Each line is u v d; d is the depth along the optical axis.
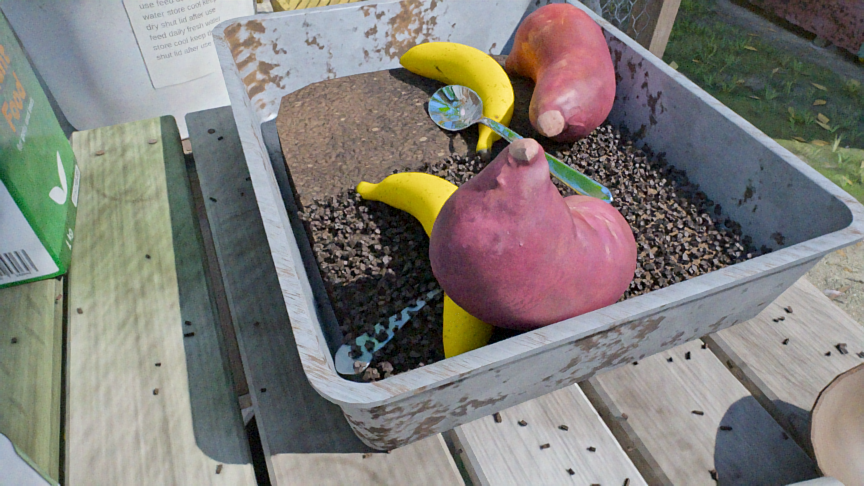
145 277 0.400
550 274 0.245
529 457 0.315
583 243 0.256
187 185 0.476
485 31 0.572
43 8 0.531
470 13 0.556
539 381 0.313
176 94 0.617
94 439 0.315
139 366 0.349
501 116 0.439
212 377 0.345
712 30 2.700
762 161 0.376
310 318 0.262
